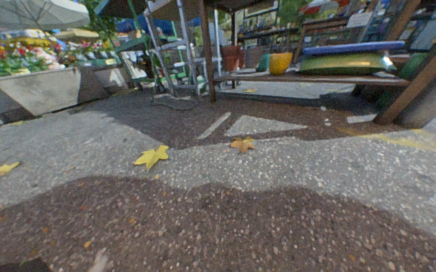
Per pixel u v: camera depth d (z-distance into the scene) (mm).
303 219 289
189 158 515
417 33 2560
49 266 262
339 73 615
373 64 524
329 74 645
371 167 380
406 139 460
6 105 1329
